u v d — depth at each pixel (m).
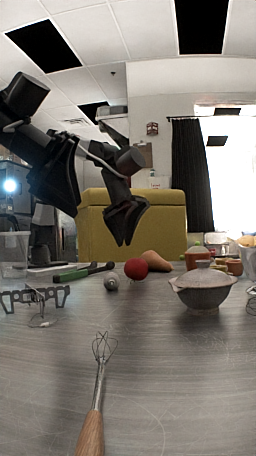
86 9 2.337
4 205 4.143
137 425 0.178
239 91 3.202
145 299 0.583
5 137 0.436
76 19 2.498
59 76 3.792
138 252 2.271
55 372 0.268
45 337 0.371
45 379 0.251
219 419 0.173
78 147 0.856
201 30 2.693
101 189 2.199
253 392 0.201
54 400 0.213
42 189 0.453
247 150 8.158
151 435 0.164
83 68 3.626
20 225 4.167
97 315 0.480
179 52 3.229
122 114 3.506
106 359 0.303
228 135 6.768
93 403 0.191
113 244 2.198
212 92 3.272
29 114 0.437
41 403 0.206
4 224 4.144
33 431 0.165
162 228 2.356
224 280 0.433
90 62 3.475
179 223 2.418
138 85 3.458
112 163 0.782
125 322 0.438
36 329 0.404
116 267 1.105
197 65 3.303
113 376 0.261
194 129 3.228
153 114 3.425
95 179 9.152
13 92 0.410
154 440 0.158
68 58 3.308
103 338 0.370
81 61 3.416
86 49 3.141
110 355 0.286
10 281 0.820
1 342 0.342
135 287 0.711
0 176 4.150
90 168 9.184
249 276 0.556
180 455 0.138
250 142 7.295
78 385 0.242
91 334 0.386
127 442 0.157
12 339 0.356
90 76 3.880
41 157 0.442
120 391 0.231
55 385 0.240
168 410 0.196
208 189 3.223
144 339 0.361
